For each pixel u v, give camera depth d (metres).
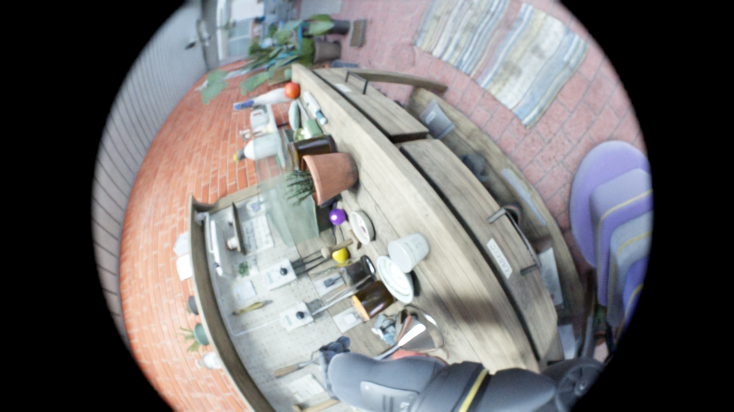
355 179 0.294
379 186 0.250
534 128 0.496
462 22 0.446
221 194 0.716
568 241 0.469
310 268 0.609
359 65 1.327
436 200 0.189
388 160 0.209
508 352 0.116
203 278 0.421
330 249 0.384
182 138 0.832
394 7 0.655
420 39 0.717
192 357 0.250
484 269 0.154
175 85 0.905
